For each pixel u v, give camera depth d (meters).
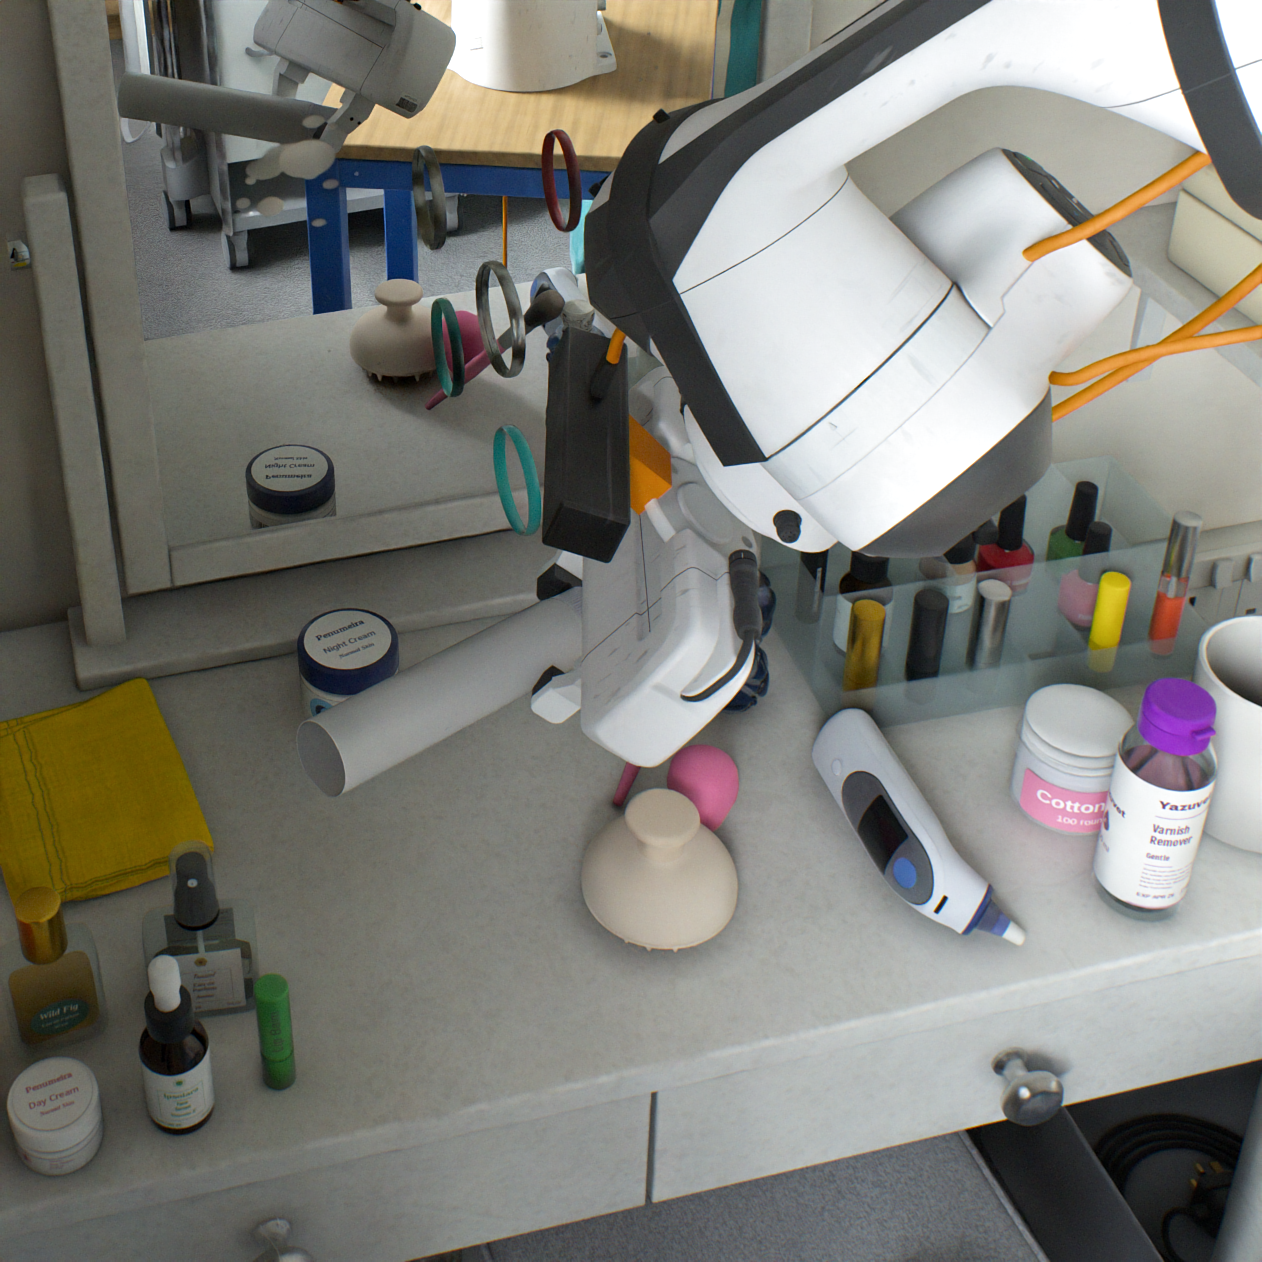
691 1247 1.150
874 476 0.633
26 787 1.087
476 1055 0.922
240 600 1.217
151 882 1.030
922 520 0.633
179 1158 0.881
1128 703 1.112
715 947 0.972
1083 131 1.240
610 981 0.956
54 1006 0.915
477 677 0.821
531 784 1.080
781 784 1.069
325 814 1.068
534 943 0.980
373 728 0.786
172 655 1.174
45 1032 0.921
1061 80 0.536
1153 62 0.509
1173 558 1.101
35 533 1.218
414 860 1.034
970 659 1.114
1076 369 1.339
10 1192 0.870
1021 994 0.944
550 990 0.954
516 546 1.252
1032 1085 0.959
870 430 0.630
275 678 1.170
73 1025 0.926
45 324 1.066
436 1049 0.926
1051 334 0.661
